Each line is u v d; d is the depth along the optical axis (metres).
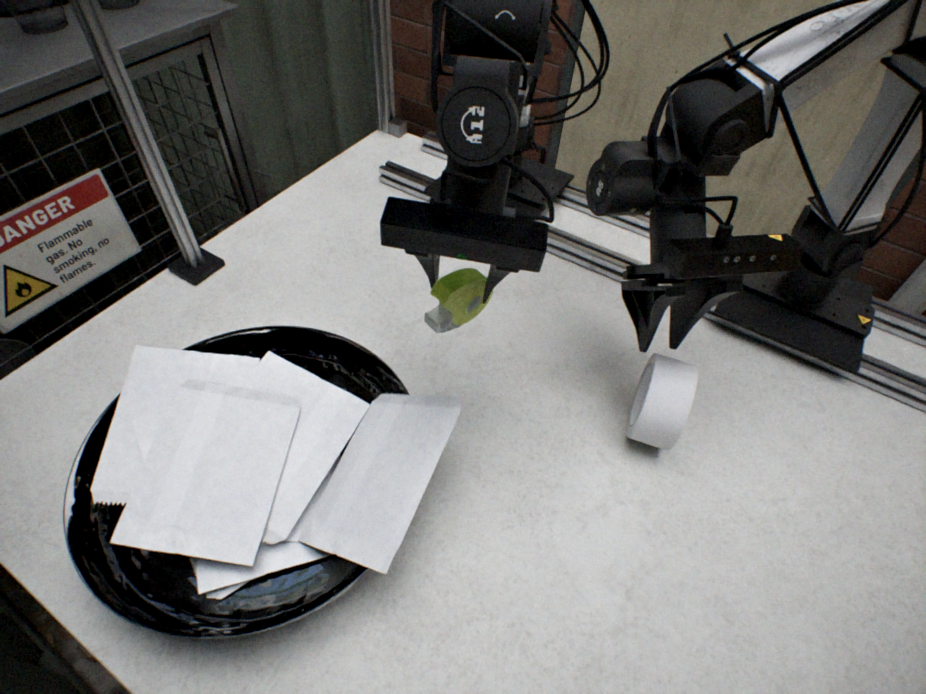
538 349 0.761
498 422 0.681
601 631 0.530
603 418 0.691
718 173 0.520
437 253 0.412
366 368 0.674
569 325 0.793
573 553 0.579
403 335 0.767
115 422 0.583
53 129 1.152
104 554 0.530
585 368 0.742
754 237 0.498
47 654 1.086
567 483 0.631
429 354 0.747
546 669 0.507
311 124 1.777
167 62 0.825
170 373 0.624
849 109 1.238
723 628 0.536
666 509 0.615
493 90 0.365
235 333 0.668
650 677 0.506
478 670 0.505
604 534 0.594
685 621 0.539
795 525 0.609
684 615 0.543
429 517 0.598
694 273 0.480
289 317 0.780
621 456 0.657
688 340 0.783
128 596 0.506
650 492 0.628
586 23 1.441
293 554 0.557
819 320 0.765
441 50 1.740
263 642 0.512
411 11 1.710
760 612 0.547
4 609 1.135
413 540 0.581
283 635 0.517
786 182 1.415
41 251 0.792
